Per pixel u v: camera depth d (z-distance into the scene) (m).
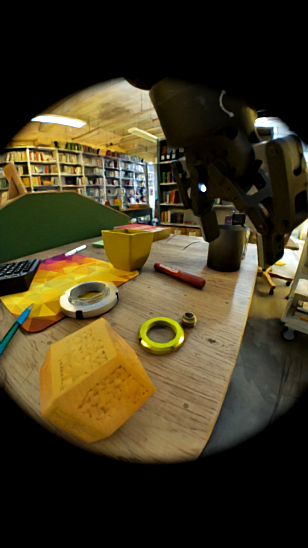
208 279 0.355
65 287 0.324
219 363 0.173
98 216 0.736
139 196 7.619
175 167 0.184
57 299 0.285
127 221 0.896
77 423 0.085
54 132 4.288
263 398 0.811
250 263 0.435
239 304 0.271
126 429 0.117
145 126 5.222
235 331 0.216
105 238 0.367
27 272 0.344
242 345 1.176
